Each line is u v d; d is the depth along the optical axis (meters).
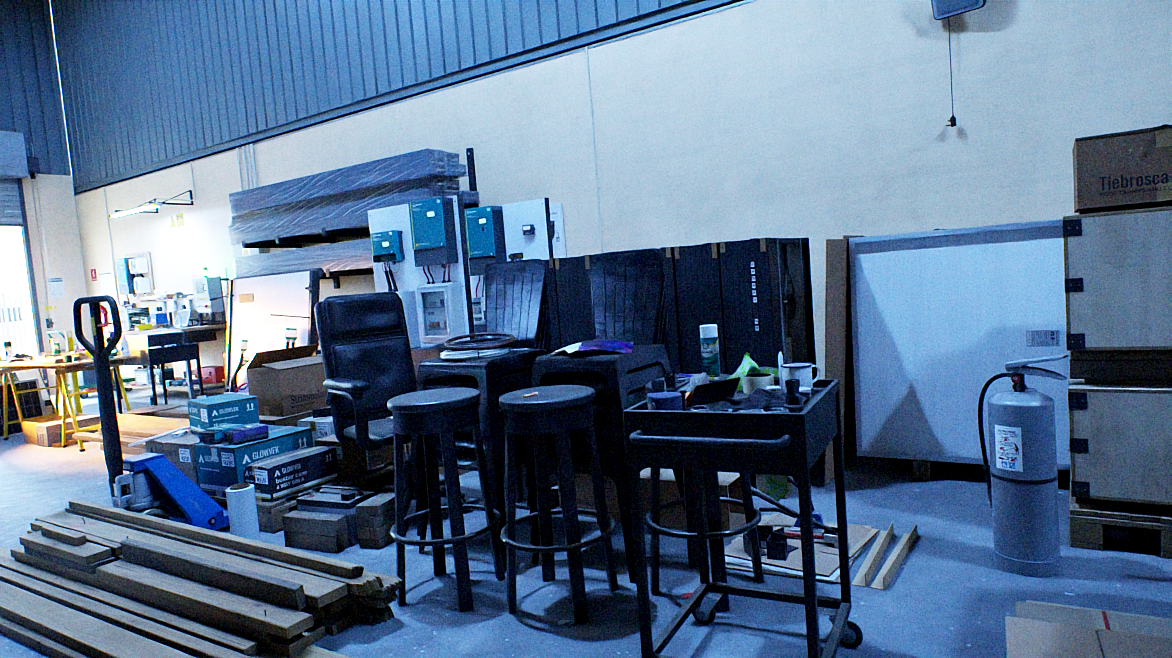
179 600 2.553
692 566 2.804
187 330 8.653
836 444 2.116
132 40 9.893
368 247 6.698
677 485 3.111
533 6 6.224
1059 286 3.318
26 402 7.464
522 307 3.326
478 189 6.767
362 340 3.919
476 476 4.390
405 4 7.043
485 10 6.517
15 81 10.716
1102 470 2.649
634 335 3.106
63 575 3.067
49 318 10.949
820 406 1.852
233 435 3.780
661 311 3.067
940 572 2.595
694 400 1.978
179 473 3.639
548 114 6.248
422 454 3.145
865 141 4.861
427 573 2.955
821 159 5.030
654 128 5.708
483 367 2.932
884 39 4.733
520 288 3.345
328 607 2.470
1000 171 4.451
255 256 7.685
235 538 2.870
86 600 2.757
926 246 3.618
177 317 9.253
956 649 2.091
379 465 4.246
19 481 5.239
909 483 3.614
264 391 4.498
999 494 2.561
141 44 9.776
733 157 5.377
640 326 3.095
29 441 6.818
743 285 3.557
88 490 4.807
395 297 4.067
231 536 2.899
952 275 3.559
